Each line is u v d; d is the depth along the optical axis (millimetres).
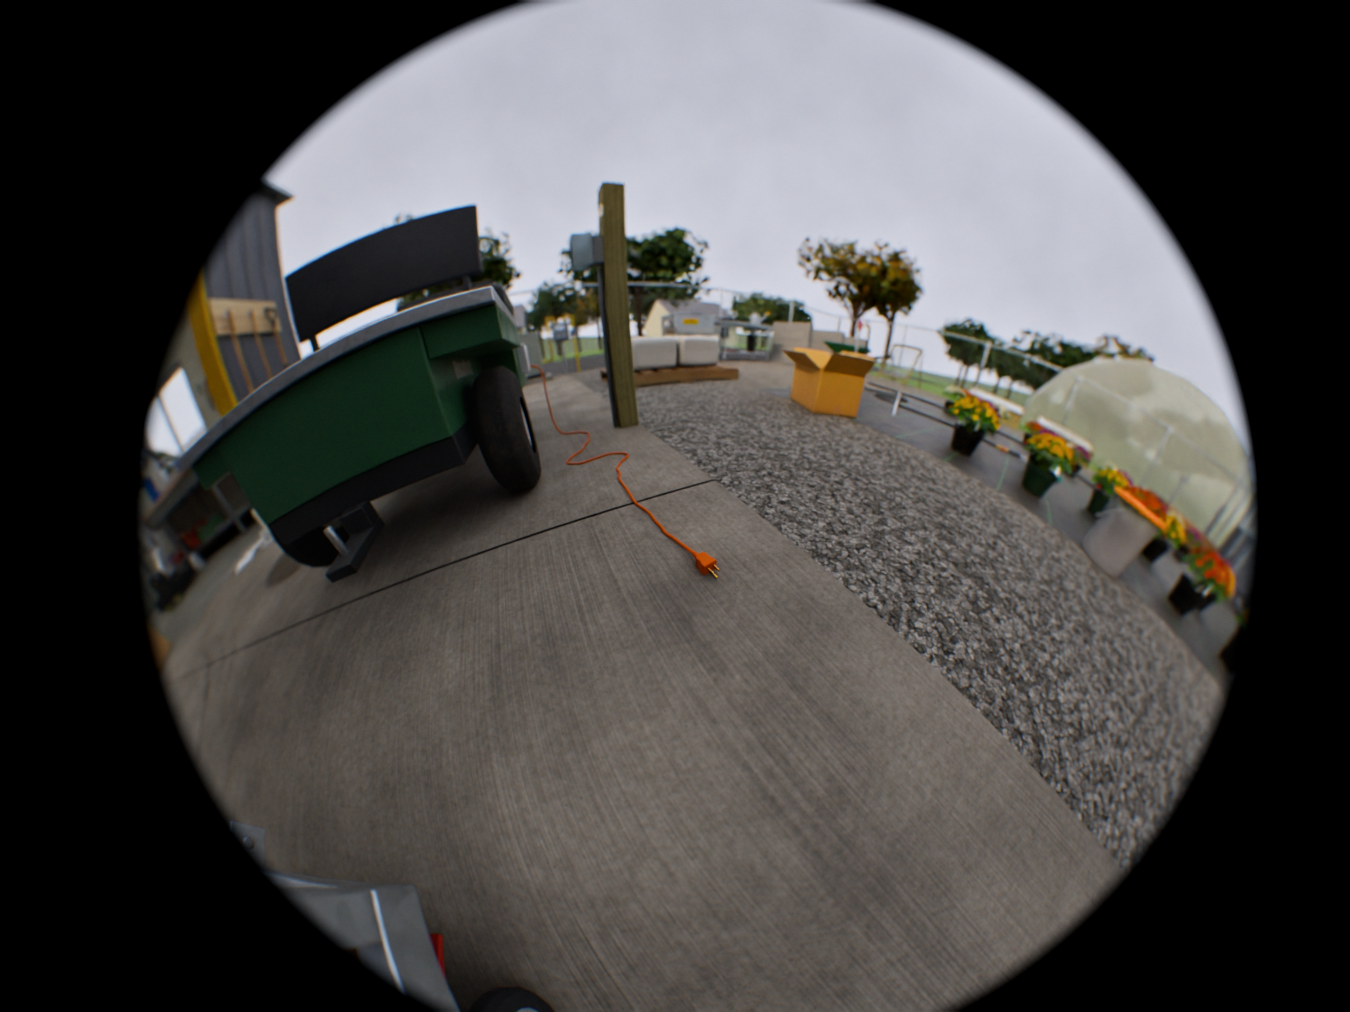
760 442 1017
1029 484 813
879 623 383
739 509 647
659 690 316
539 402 1940
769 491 717
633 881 128
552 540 555
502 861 116
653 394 1830
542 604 419
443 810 139
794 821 180
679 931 84
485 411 474
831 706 287
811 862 138
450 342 308
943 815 138
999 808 110
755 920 92
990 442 1469
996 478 909
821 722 272
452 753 202
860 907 82
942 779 175
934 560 492
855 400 1397
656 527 592
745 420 1263
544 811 177
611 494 705
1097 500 632
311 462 217
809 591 447
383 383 262
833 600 429
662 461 868
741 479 769
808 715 282
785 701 300
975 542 535
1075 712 145
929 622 370
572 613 409
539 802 185
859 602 421
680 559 513
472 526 594
